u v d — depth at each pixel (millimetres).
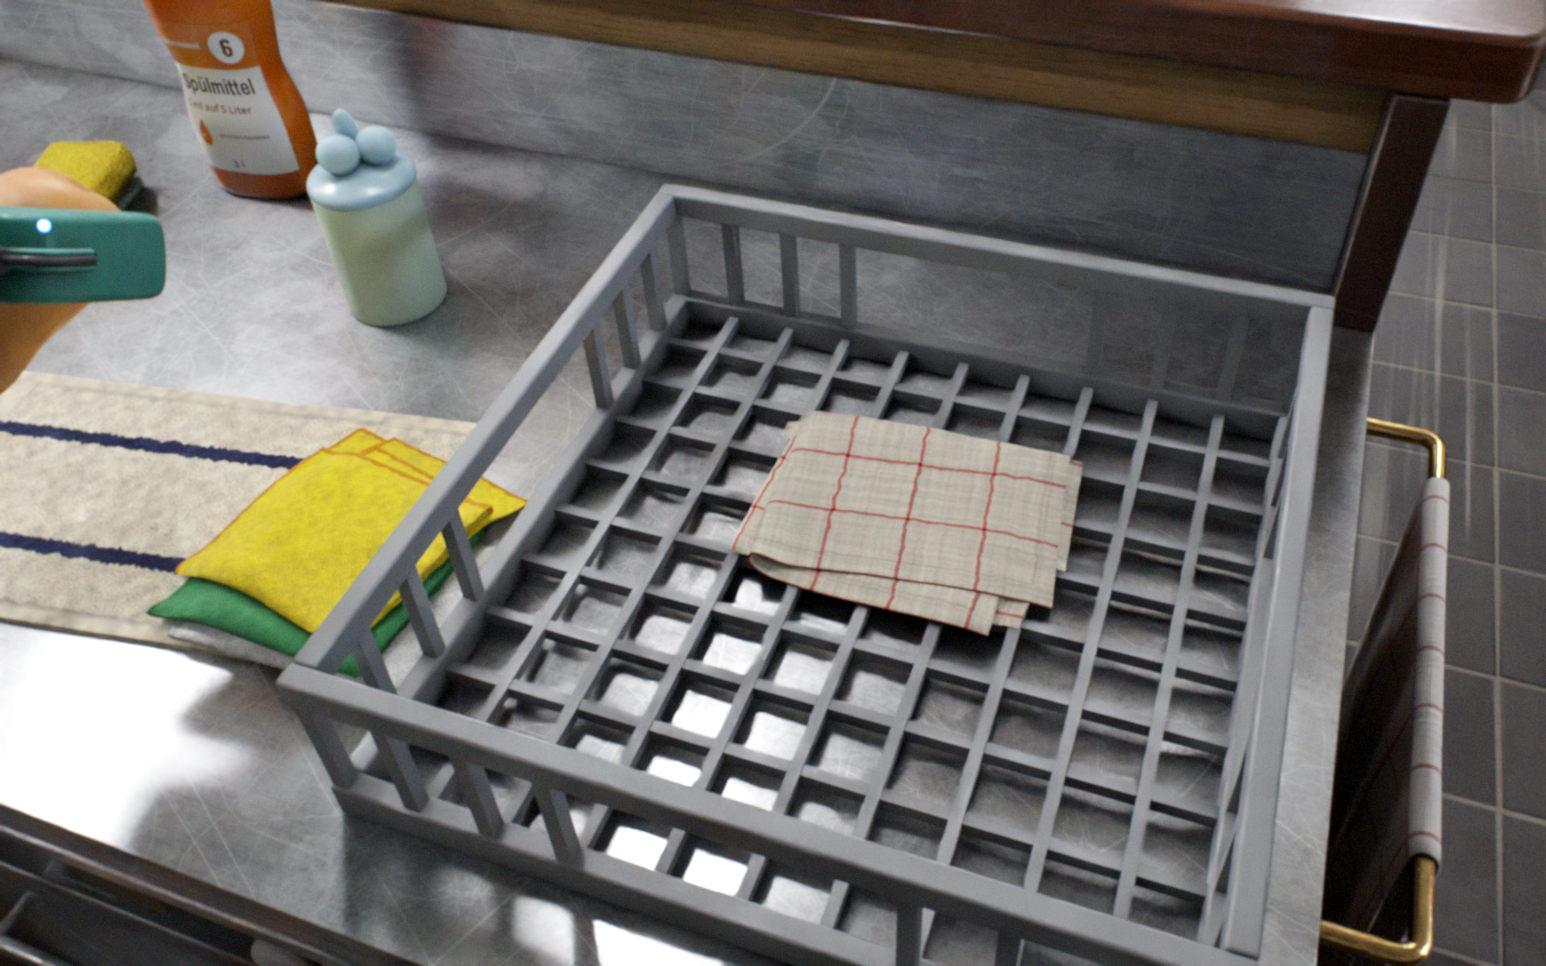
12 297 505
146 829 607
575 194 983
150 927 909
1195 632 664
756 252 919
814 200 964
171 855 597
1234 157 825
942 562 677
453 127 1045
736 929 542
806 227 775
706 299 846
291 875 587
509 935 562
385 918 570
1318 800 593
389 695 533
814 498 711
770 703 643
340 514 708
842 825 594
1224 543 706
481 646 676
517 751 511
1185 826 586
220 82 929
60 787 625
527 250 933
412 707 528
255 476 769
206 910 610
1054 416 765
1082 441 768
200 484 766
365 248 832
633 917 566
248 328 880
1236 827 489
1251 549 702
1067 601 682
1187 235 873
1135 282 720
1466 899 1498
